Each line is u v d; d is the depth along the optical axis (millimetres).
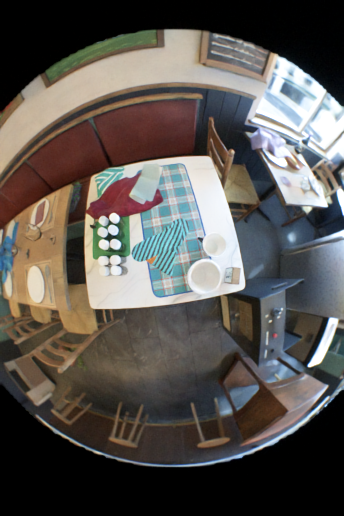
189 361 1071
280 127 612
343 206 598
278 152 617
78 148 626
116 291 488
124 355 1078
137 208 514
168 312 1174
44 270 495
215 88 371
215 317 1160
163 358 1081
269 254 1264
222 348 1093
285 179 593
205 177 577
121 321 1153
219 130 745
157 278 495
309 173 630
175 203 548
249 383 870
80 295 772
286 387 349
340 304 347
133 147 776
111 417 648
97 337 1109
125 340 1114
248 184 913
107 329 1132
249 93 357
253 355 510
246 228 1315
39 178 677
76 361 1019
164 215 539
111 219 443
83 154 693
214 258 510
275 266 1239
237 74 226
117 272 415
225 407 866
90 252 516
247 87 311
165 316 1167
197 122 677
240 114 561
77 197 863
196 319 1160
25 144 318
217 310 1173
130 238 526
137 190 525
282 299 501
